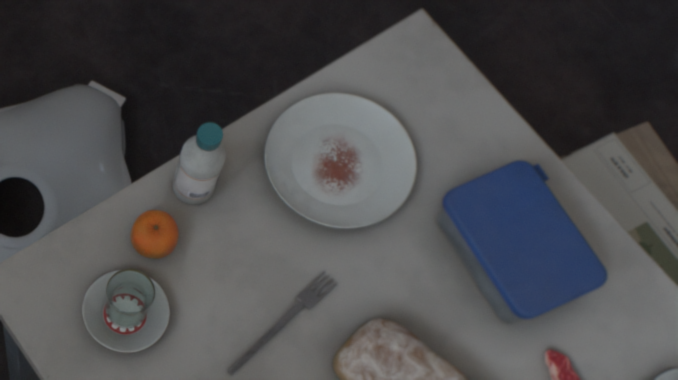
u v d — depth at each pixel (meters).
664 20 2.331
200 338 1.313
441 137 1.408
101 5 2.344
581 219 1.369
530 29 2.324
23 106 2.123
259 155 1.399
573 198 1.379
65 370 1.298
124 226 1.364
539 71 2.289
